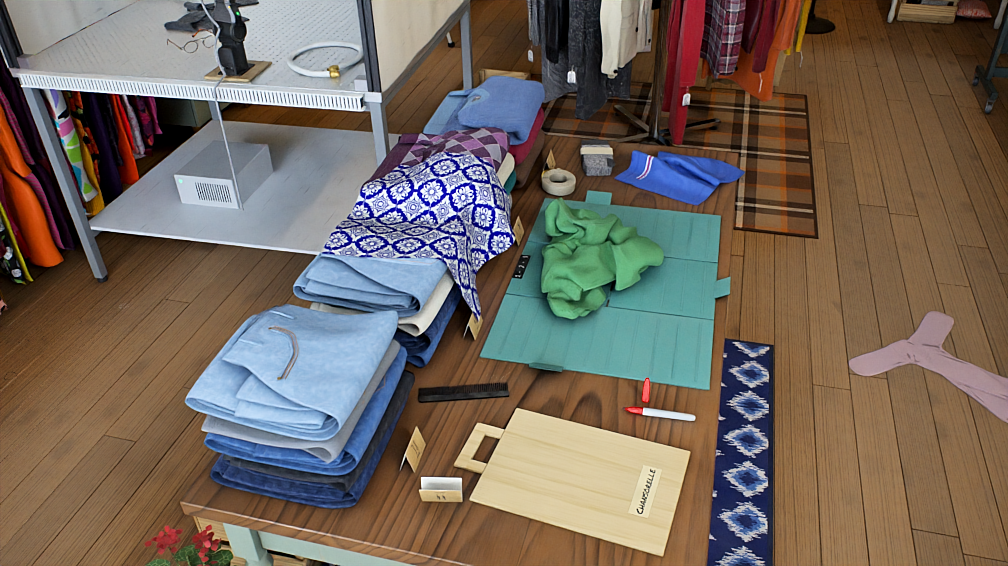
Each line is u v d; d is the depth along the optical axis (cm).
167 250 327.4
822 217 335.1
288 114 433.0
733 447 233.8
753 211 339.3
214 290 304.2
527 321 160.9
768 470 226.6
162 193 318.3
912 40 500.0
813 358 264.7
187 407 253.7
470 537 120.3
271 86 242.5
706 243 181.9
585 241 172.8
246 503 126.4
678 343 154.3
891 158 375.4
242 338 126.8
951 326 275.7
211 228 296.0
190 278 310.9
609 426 137.8
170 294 302.8
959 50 484.4
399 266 149.7
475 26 541.4
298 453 121.8
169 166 337.0
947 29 514.5
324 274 149.5
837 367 260.9
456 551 118.3
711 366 149.4
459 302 167.2
